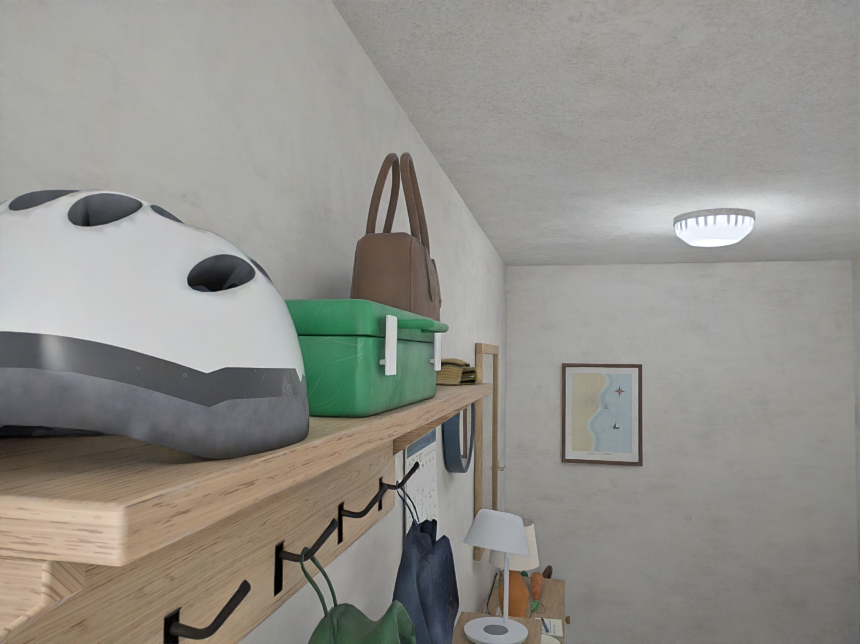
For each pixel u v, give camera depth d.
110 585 0.452
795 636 3.200
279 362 0.328
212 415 0.280
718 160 1.641
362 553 1.071
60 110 0.431
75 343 0.241
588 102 1.279
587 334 3.490
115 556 0.198
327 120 0.910
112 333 0.250
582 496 3.455
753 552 3.260
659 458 3.379
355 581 1.036
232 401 0.290
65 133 0.435
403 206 1.334
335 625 0.669
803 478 3.227
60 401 0.241
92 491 0.217
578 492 3.460
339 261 0.960
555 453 3.496
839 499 3.187
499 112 1.337
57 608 0.405
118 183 0.487
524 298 3.573
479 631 1.875
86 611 0.430
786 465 3.246
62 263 0.247
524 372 3.553
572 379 3.481
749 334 3.313
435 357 0.687
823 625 3.176
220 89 0.630
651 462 3.387
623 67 1.123
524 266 3.582
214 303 0.292
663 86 1.200
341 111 0.967
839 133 1.436
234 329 0.298
